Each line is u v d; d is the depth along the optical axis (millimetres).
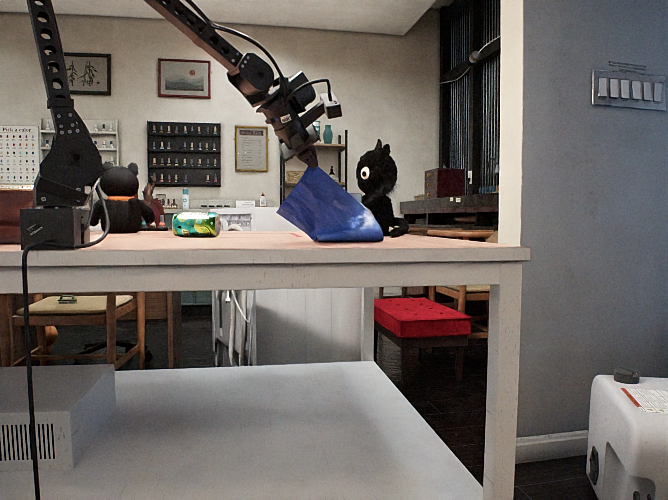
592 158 1688
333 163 4875
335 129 4858
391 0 4117
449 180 4262
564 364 1716
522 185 1642
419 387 2480
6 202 952
